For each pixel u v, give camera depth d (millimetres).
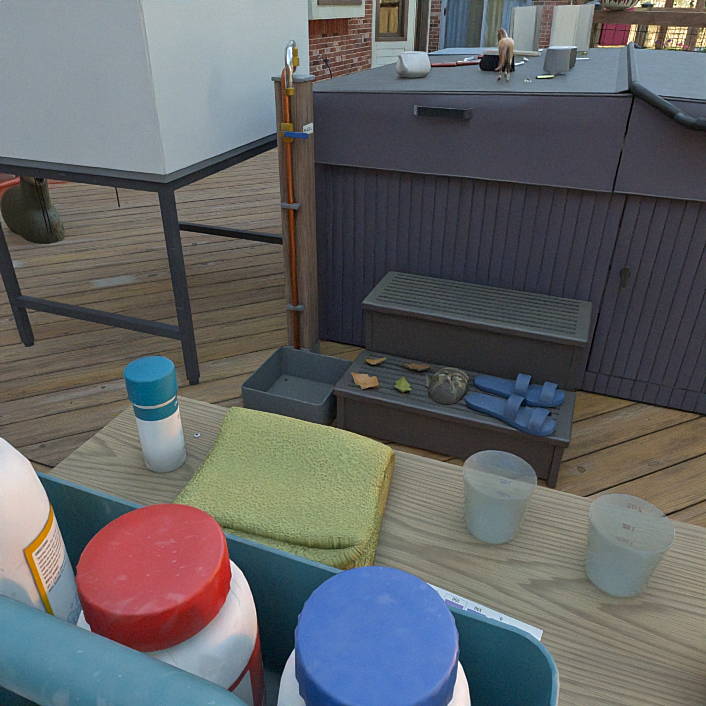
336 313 2398
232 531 438
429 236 2105
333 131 2021
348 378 1903
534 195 1914
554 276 2011
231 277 3054
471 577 428
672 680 364
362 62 10430
